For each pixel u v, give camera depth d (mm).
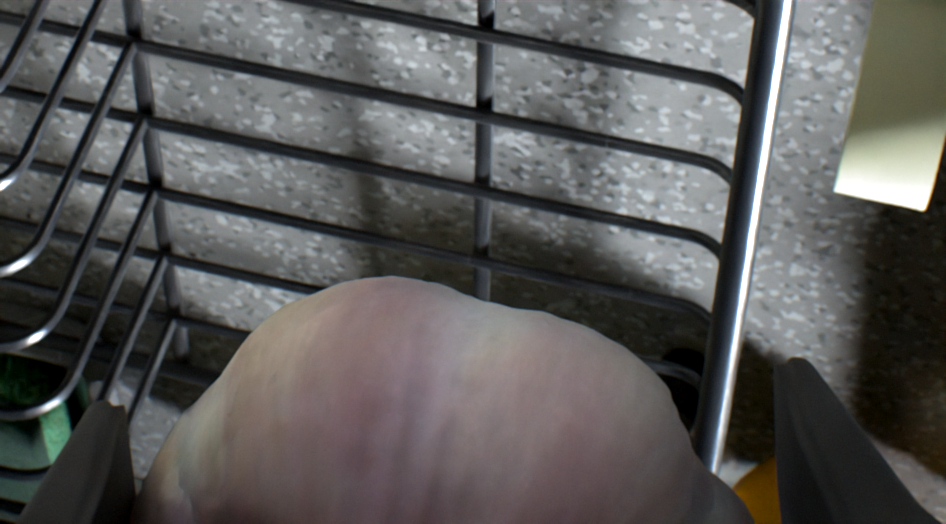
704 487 214
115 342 790
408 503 202
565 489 202
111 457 214
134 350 750
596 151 654
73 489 208
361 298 216
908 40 529
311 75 625
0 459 793
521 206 640
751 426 731
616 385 210
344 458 204
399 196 692
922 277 658
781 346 697
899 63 529
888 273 660
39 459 789
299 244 722
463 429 204
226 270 698
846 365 696
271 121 682
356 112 669
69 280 620
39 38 682
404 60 647
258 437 208
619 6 610
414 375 208
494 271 707
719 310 469
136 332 686
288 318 217
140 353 748
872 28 531
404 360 209
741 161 435
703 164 607
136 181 680
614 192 665
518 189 675
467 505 201
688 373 675
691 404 701
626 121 642
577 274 697
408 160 679
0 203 748
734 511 216
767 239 663
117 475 216
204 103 684
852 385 702
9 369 786
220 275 699
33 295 782
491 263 662
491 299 717
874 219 645
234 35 658
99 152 714
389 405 206
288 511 204
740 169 436
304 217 672
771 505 699
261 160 696
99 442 216
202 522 210
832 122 621
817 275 669
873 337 683
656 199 663
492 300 717
